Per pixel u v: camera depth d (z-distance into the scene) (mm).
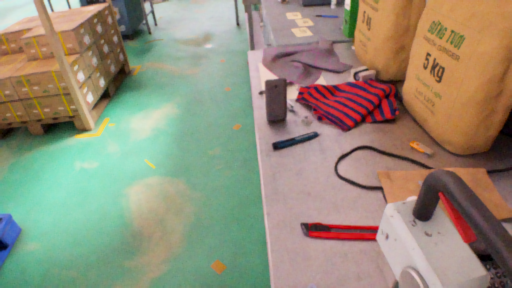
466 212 292
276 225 565
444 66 637
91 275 1418
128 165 2074
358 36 1065
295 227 558
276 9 1802
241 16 4866
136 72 3365
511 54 516
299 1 1876
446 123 662
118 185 1921
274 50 1263
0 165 2185
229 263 1432
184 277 1389
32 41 2304
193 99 2756
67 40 2322
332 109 837
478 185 594
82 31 2435
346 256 503
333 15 1621
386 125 788
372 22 942
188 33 4362
